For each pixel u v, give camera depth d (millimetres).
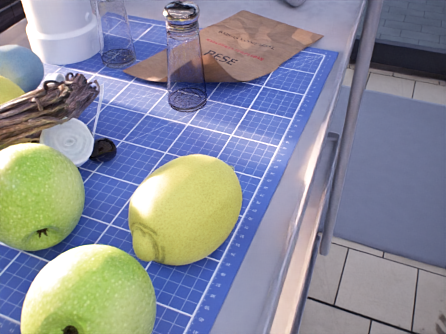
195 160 347
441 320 1280
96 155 434
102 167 448
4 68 497
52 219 335
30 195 326
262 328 322
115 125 499
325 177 917
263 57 599
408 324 1272
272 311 312
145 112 516
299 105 523
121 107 524
